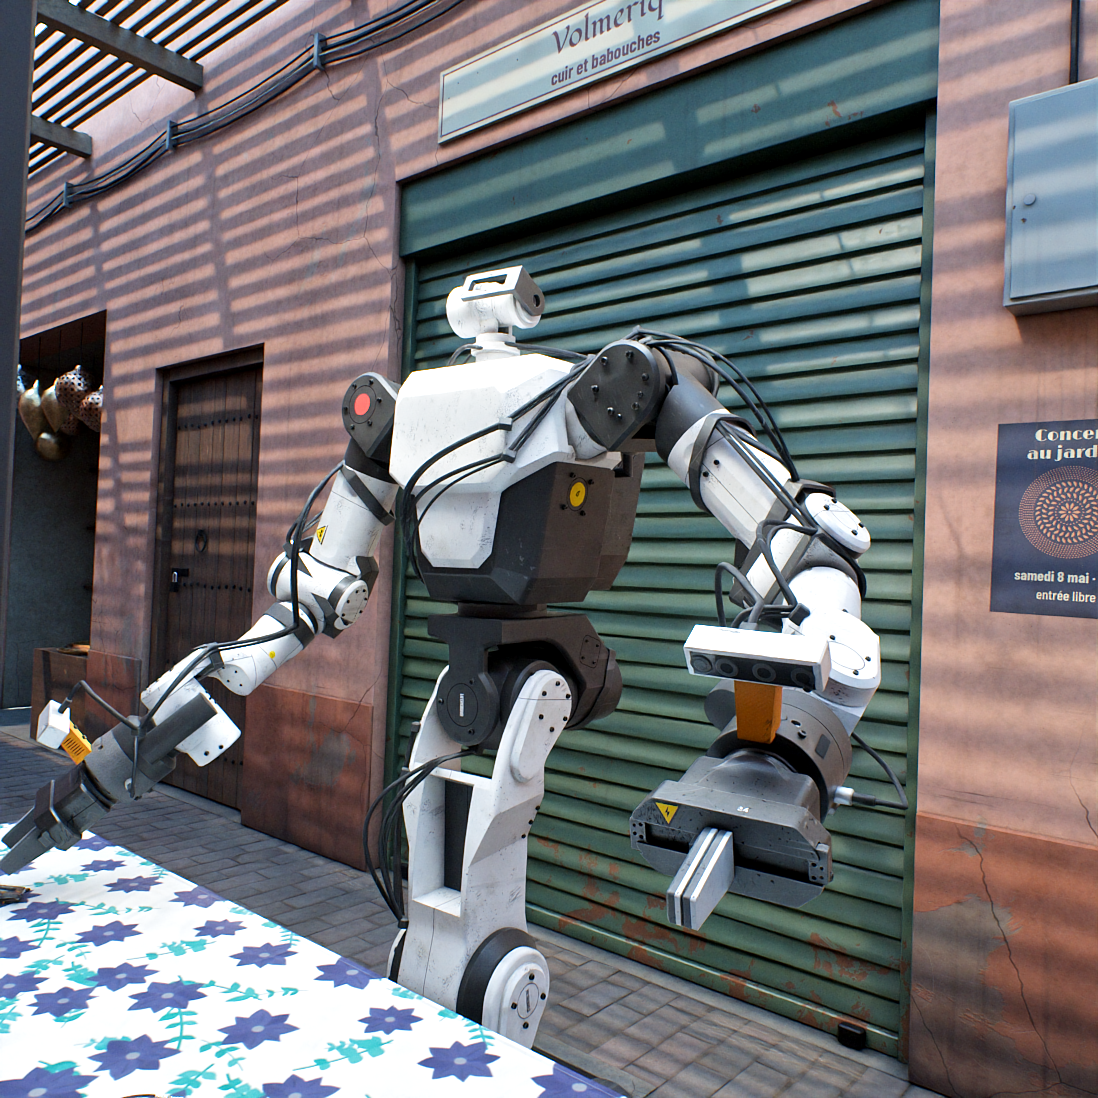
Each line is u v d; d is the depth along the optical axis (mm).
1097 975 1864
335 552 1317
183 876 3275
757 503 950
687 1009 2411
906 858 2194
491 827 1081
